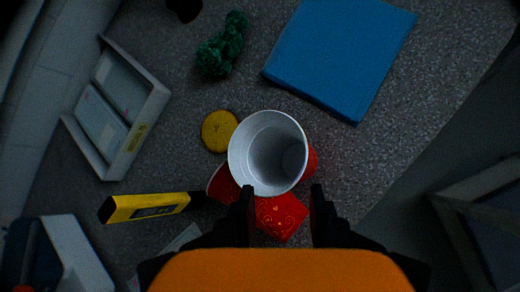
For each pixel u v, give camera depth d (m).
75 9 0.438
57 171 0.551
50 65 0.470
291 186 0.219
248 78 0.367
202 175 0.388
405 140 0.285
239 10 0.380
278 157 0.332
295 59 0.332
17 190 0.577
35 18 0.362
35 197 0.592
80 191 0.509
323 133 0.321
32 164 0.572
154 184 0.425
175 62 0.423
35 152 0.560
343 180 0.309
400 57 0.290
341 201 0.308
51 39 0.439
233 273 0.094
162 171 0.420
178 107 0.414
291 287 0.085
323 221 0.143
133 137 0.414
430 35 0.278
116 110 0.472
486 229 0.755
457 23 0.266
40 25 0.406
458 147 1.009
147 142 0.437
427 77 0.278
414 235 1.058
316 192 0.163
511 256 0.717
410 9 0.287
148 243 0.424
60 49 0.465
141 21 0.465
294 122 0.223
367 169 0.299
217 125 0.369
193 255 0.106
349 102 0.305
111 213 0.240
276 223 0.282
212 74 0.372
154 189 0.425
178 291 0.086
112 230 0.462
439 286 1.004
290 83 0.335
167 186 0.414
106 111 0.464
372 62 0.297
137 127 0.407
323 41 0.321
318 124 0.324
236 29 0.354
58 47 0.460
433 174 1.043
